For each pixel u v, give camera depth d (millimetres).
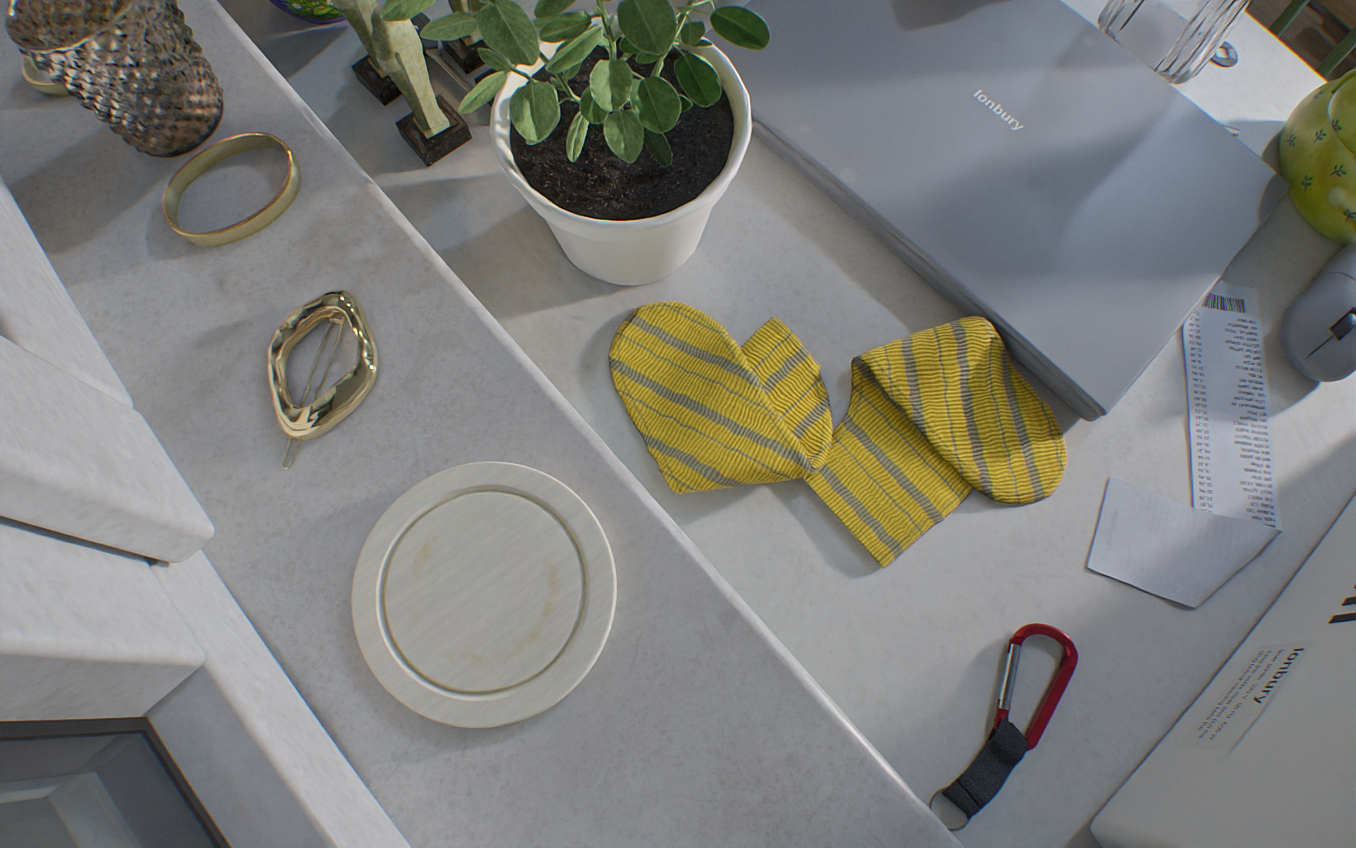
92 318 336
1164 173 462
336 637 299
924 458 430
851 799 284
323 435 321
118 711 225
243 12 523
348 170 357
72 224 350
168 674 231
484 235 472
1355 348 426
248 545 308
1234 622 409
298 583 304
